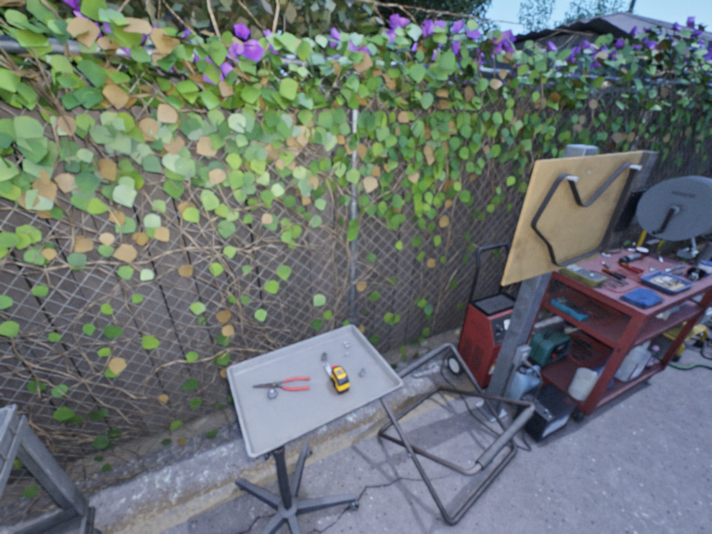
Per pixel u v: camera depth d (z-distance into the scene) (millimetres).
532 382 1946
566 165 1140
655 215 2049
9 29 774
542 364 2023
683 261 2009
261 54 981
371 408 1968
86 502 1277
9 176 897
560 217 1270
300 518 1447
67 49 853
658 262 1927
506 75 1489
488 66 1546
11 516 1440
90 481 1575
